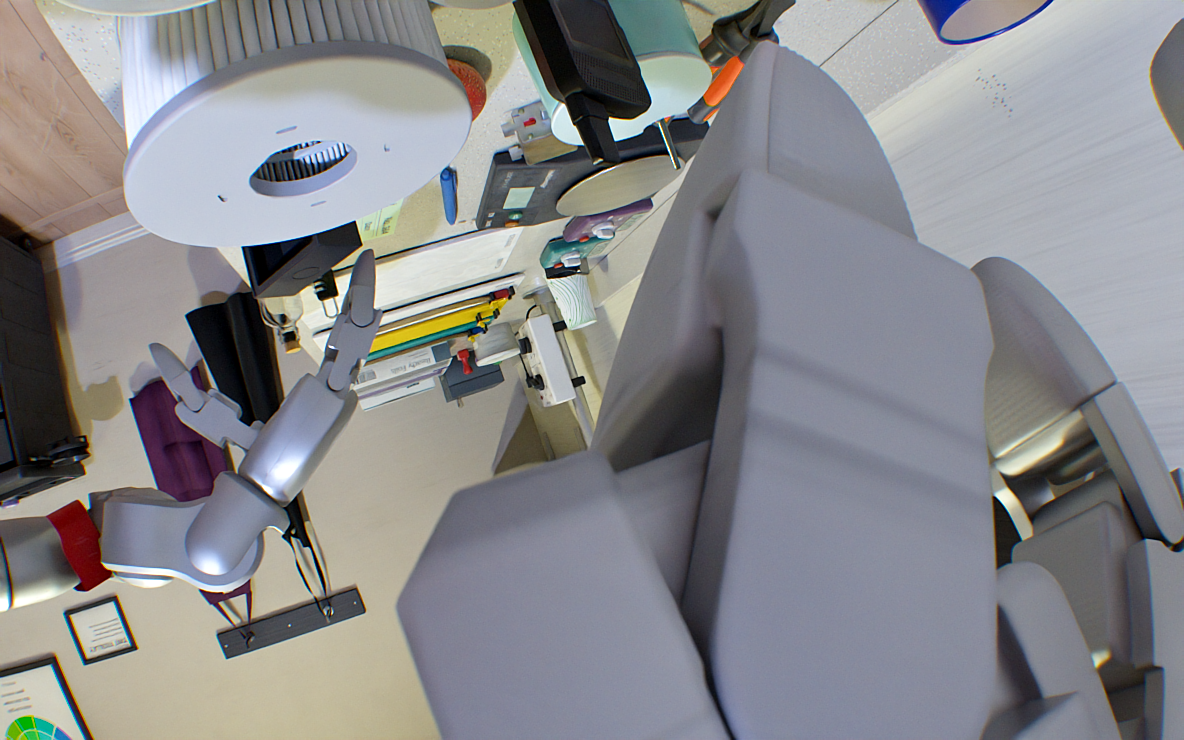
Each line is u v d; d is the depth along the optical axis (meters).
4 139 1.085
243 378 1.813
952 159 0.427
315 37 0.169
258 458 0.328
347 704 1.840
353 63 0.173
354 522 1.917
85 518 0.366
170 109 0.157
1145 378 0.319
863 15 0.414
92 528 0.368
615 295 1.145
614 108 0.223
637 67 0.242
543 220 0.661
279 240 0.289
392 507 1.957
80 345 1.694
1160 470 0.067
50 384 1.518
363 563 1.911
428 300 0.945
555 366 1.170
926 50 0.391
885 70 0.436
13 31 0.802
